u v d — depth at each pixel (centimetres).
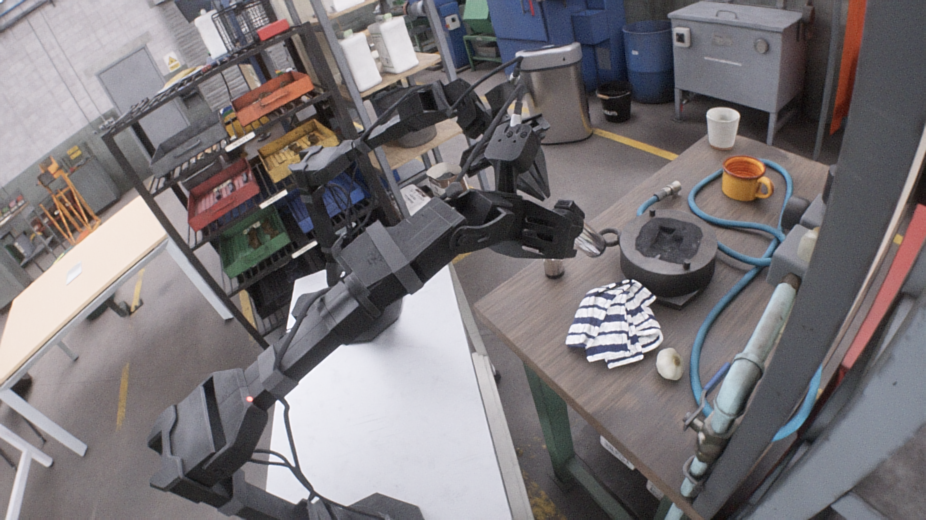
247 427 32.3
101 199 609.1
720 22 209.6
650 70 296.3
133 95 602.4
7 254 441.6
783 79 202.3
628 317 65.1
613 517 102.4
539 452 142.6
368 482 70.9
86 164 572.3
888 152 11.6
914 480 18.3
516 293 82.2
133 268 204.1
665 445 51.5
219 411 33.4
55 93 523.6
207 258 336.3
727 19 206.3
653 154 261.1
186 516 153.8
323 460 76.7
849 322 52.9
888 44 9.8
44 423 177.4
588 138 298.9
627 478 108.5
